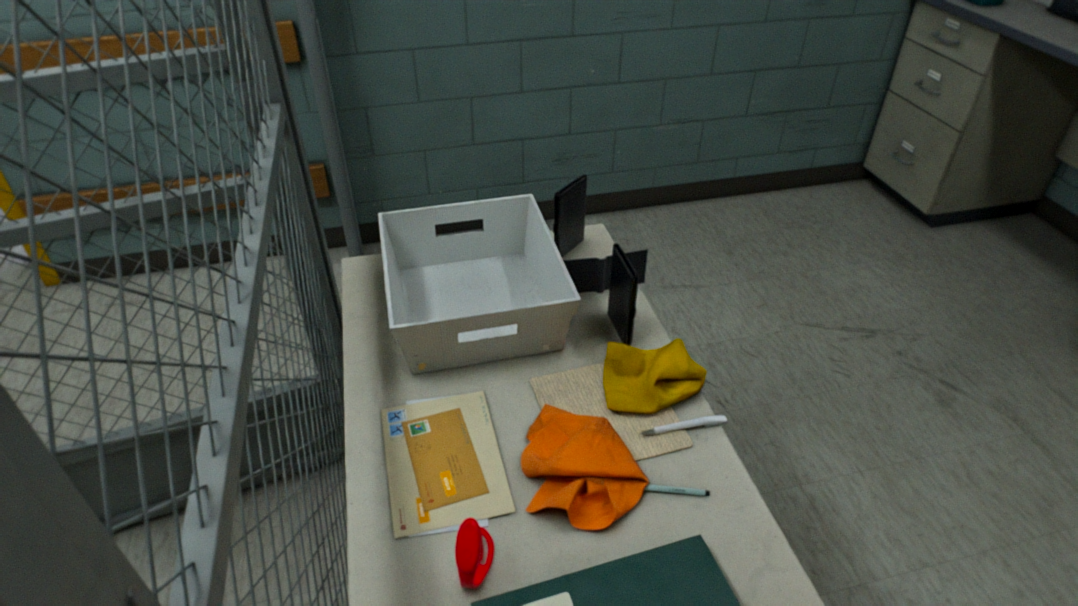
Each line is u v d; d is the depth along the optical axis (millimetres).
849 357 2308
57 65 2152
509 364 1126
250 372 713
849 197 3152
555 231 1327
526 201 1319
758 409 2125
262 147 1042
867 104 3023
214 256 2730
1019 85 2556
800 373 2249
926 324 2441
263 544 1763
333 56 2366
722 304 2535
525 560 850
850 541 1762
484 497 917
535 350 1136
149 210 1329
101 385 2215
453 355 1095
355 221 2543
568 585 795
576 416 1013
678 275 2678
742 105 2876
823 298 2561
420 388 1084
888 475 1925
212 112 2386
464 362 1115
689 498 920
